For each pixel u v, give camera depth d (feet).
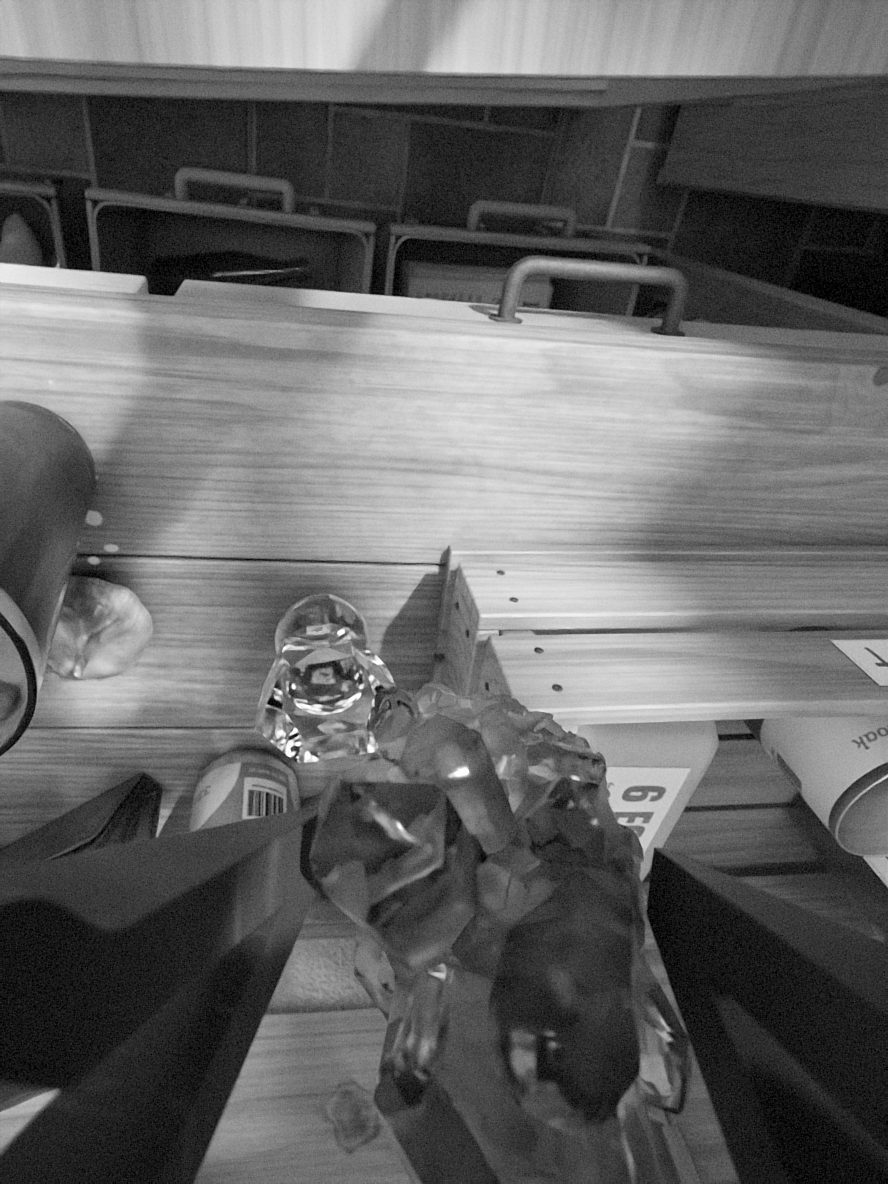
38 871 0.212
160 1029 0.247
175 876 0.221
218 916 0.232
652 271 1.380
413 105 3.213
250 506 1.119
